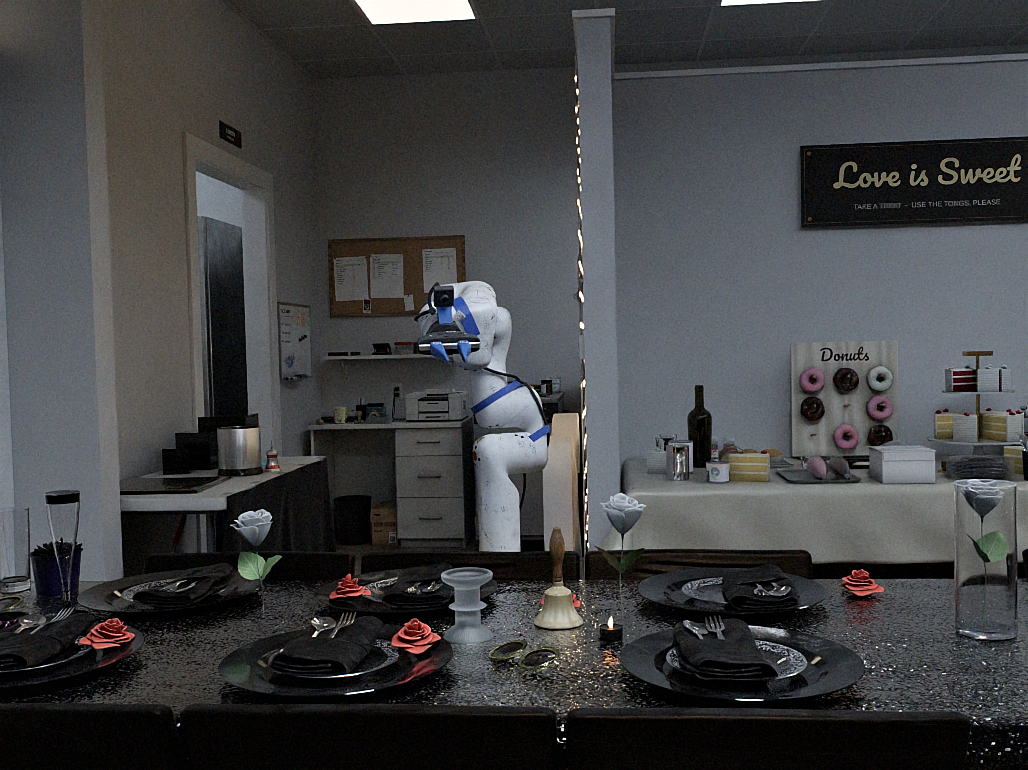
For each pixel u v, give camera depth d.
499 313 2.298
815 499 3.049
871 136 3.736
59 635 1.550
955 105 3.705
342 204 6.510
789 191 3.771
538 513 5.614
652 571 2.018
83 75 3.080
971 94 3.698
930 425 3.759
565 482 3.495
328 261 6.518
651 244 3.825
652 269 3.828
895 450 3.069
